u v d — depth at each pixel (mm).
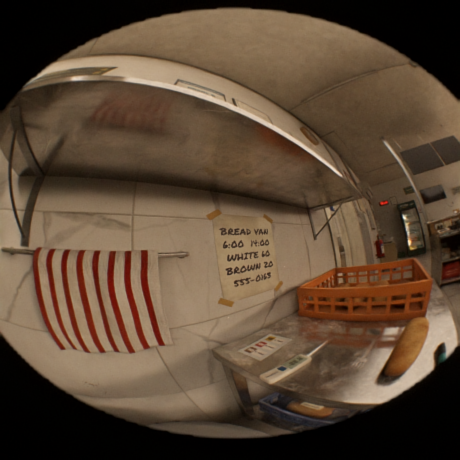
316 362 158
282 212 590
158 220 319
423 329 73
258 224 491
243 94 905
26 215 135
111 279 179
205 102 133
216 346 285
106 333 139
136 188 306
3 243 80
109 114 112
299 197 534
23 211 131
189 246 344
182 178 328
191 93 118
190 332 270
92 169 217
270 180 381
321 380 97
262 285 429
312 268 616
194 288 318
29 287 104
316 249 677
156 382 148
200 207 390
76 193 221
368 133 1664
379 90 670
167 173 297
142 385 121
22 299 76
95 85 56
